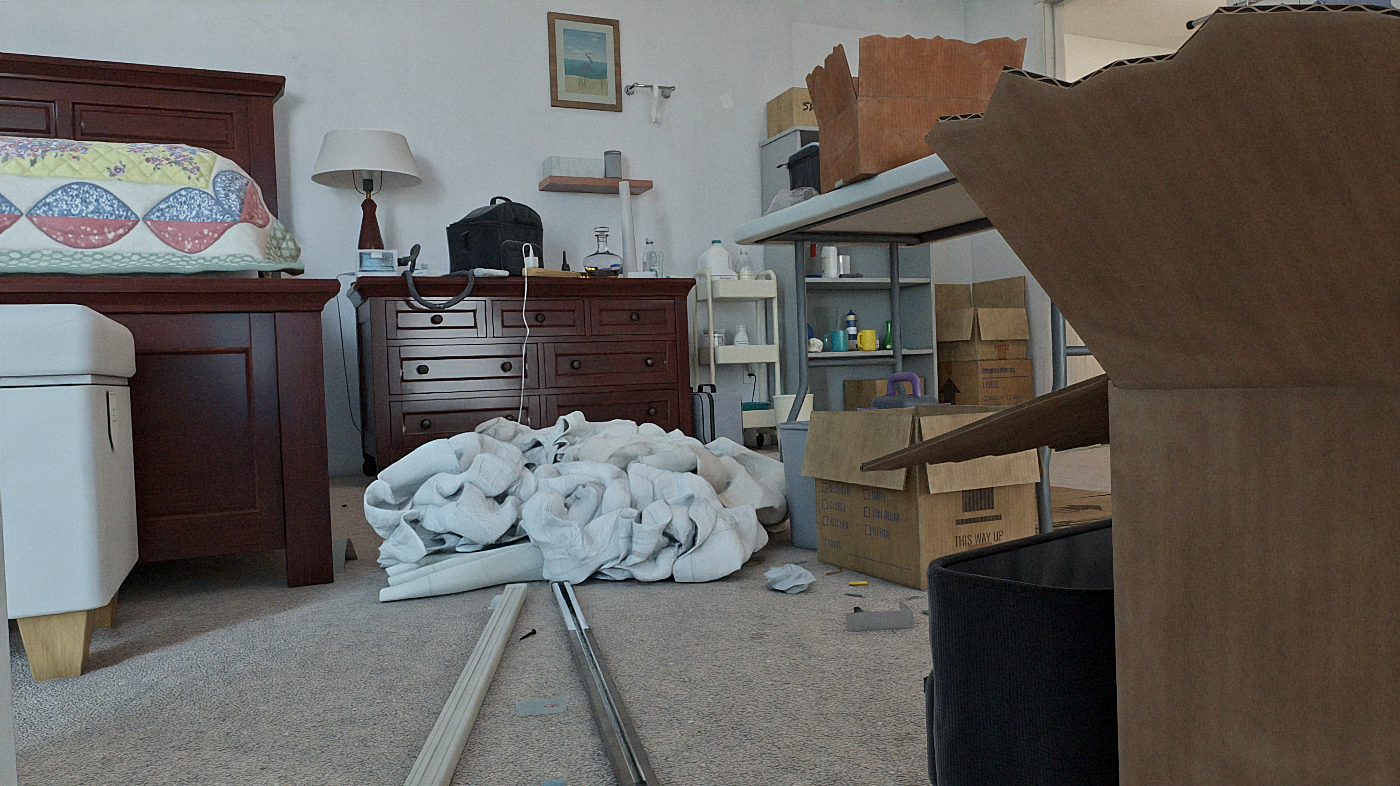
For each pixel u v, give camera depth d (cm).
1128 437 44.1
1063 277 39.4
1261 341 37.2
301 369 173.5
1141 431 43.6
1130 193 33.9
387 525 165.9
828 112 218.2
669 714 101.0
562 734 96.5
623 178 440.8
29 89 335.0
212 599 165.9
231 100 360.7
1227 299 36.1
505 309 358.0
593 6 434.5
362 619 147.5
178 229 173.2
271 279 168.7
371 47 396.1
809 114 445.4
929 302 468.4
